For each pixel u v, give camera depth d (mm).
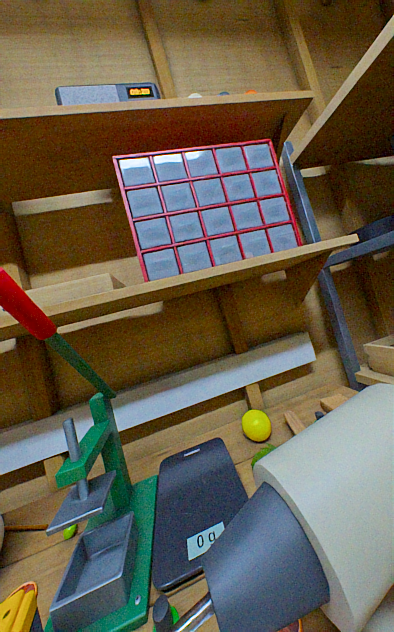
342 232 705
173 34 661
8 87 557
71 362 278
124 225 577
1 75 557
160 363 560
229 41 697
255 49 713
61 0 606
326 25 781
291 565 78
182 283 346
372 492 89
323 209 700
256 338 615
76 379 520
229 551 85
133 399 498
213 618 206
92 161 441
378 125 538
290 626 186
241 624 71
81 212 560
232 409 582
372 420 118
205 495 327
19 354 470
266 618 72
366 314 691
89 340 534
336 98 439
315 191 701
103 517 344
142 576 248
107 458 355
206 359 583
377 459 99
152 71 636
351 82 405
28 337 476
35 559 315
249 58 705
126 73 621
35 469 487
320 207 699
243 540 86
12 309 192
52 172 441
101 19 623
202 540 264
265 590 75
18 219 531
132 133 403
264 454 351
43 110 332
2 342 499
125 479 366
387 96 451
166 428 547
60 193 506
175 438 548
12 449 446
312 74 697
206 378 533
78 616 217
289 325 638
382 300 661
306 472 97
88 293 348
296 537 83
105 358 537
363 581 73
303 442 116
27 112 327
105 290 353
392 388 140
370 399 136
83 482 259
